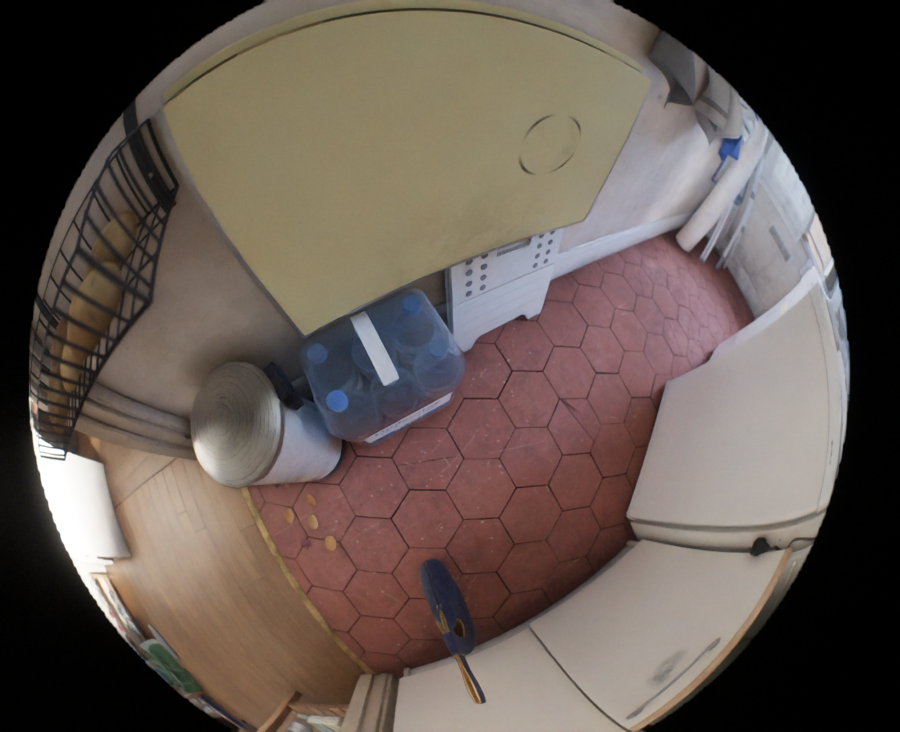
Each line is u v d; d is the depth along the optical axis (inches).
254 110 3.74
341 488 27.50
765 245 25.12
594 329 33.85
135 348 9.58
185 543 22.92
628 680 5.74
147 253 3.79
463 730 7.13
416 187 9.97
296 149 5.90
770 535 5.30
